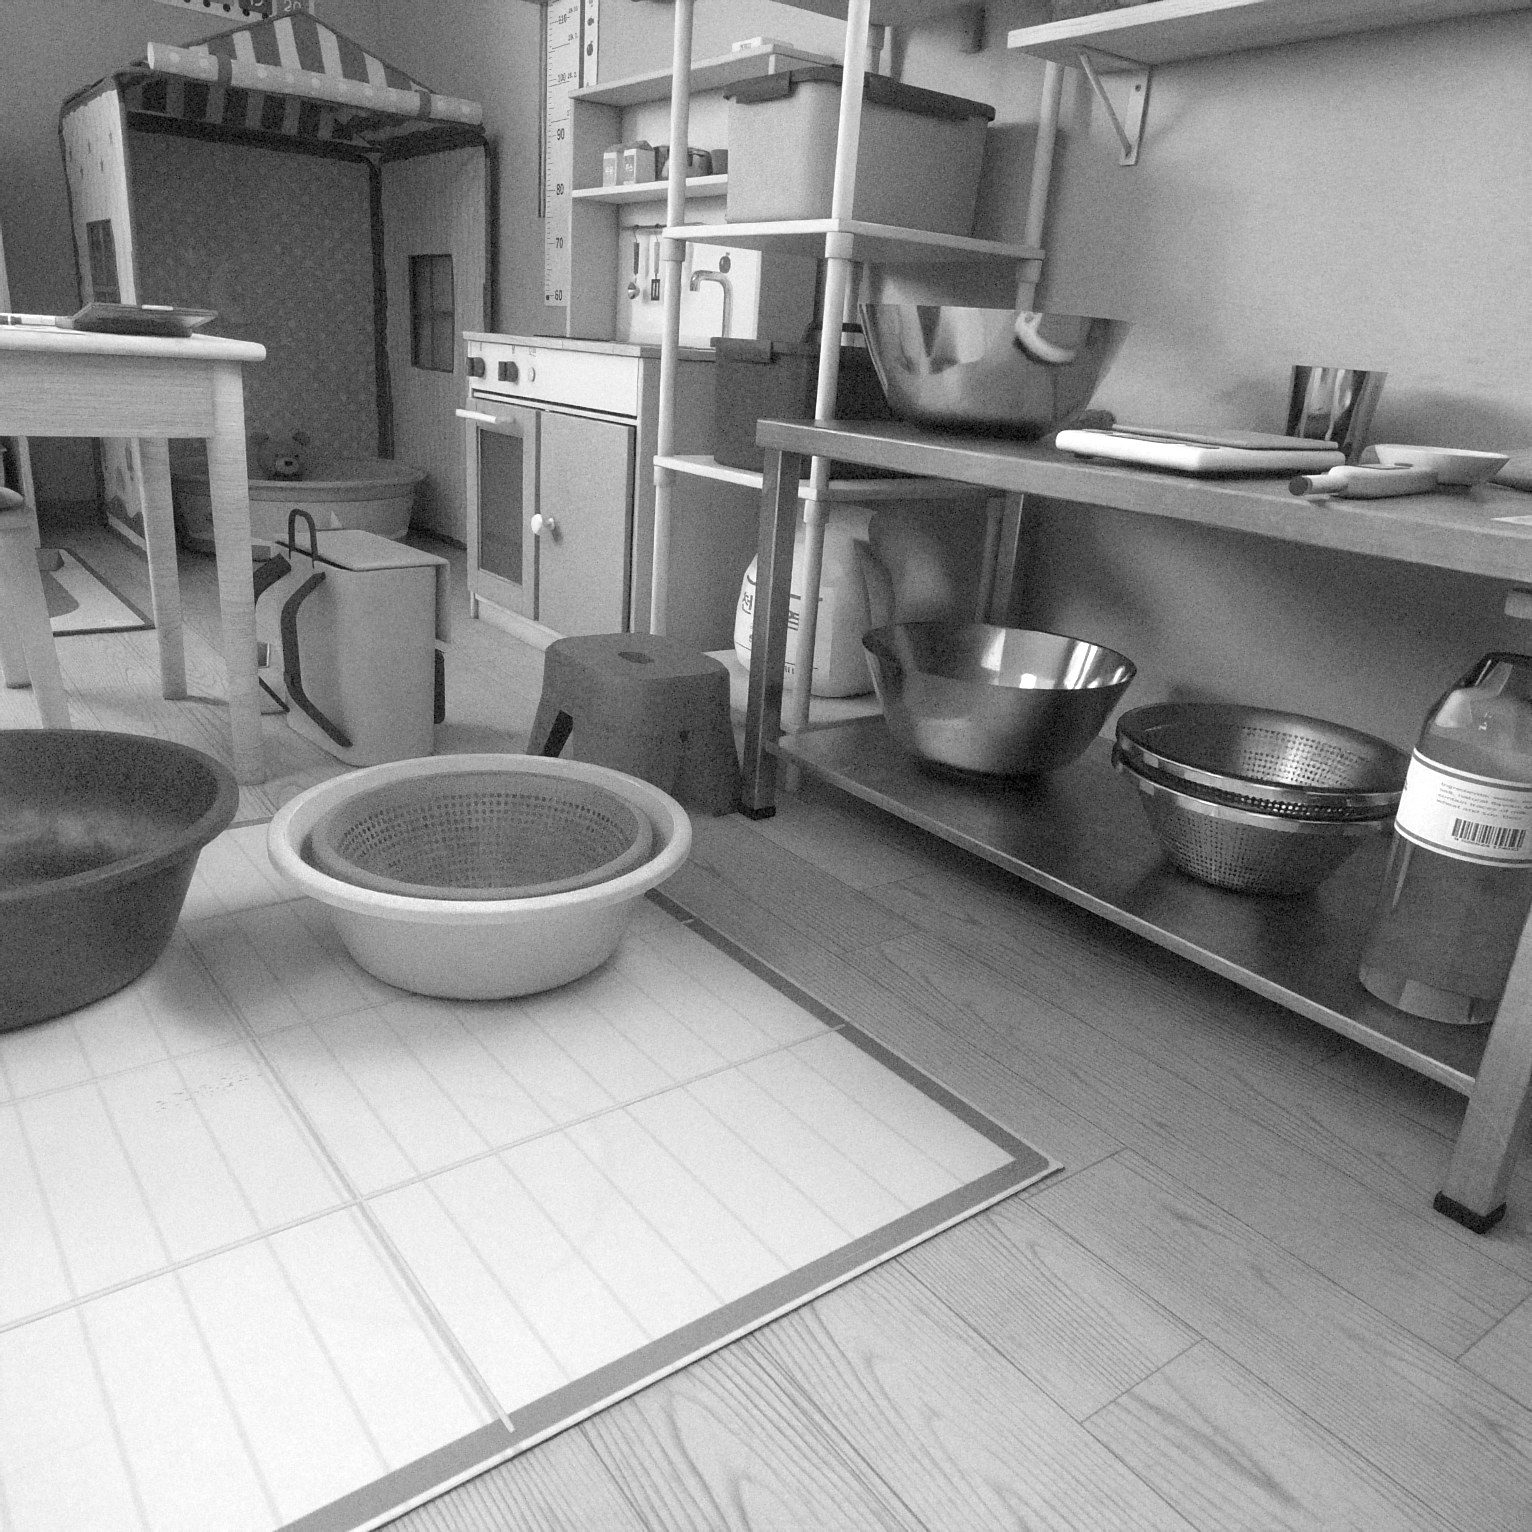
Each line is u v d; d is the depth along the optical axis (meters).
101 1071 0.886
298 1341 0.666
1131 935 1.220
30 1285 0.691
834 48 1.775
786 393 1.474
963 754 1.278
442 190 2.820
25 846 1.142
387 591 1.463
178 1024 0.950
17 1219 0.739
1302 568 1.317
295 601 1.439
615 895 0.957
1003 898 1.284
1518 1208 0.852
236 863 1.231
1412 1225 0.827
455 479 2.989
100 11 2.713
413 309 3.046
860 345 1.820
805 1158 0.846
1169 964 1.166
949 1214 0.801
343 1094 0.880
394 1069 0.913
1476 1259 0.799
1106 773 1.385
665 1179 0.815
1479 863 0.843
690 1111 0.888
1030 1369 0.686
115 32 2.740
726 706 1.443
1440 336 1.172
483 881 1.187
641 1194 0.799
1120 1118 0.922
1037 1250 0.779
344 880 0.967
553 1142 0.844
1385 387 1.220
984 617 1.652
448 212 2.808
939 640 1.484
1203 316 1.368
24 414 1.199
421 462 3.146
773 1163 0.838
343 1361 0.656
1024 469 1.028
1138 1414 0.662
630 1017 1.005
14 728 1.574
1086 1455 0.635
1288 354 1.295
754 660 1.396
